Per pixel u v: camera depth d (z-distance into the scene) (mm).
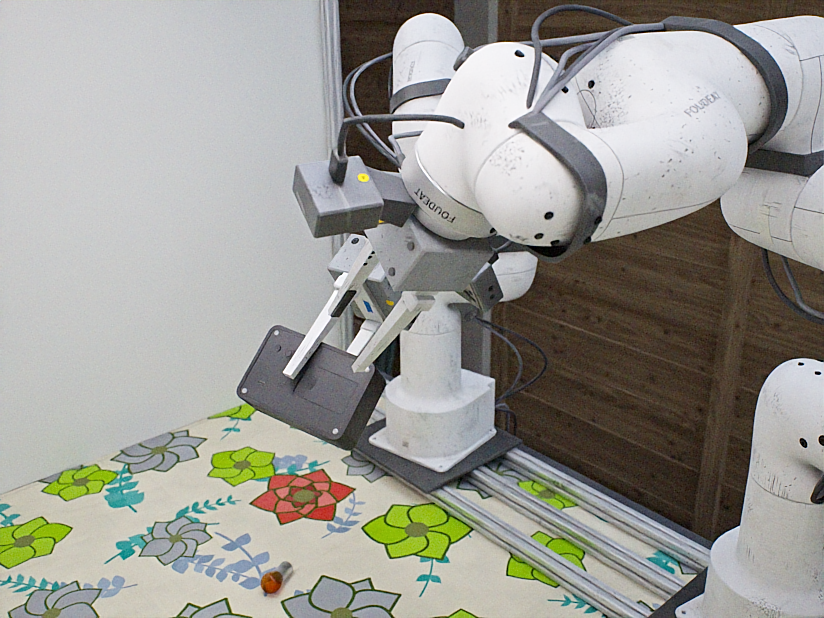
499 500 1025
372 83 2042
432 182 492
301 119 1201
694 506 1623
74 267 1037
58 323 1043
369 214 479
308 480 1074
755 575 727
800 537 691
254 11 1105
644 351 1620
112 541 962
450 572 902
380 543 950
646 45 494
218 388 1233
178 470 1101
